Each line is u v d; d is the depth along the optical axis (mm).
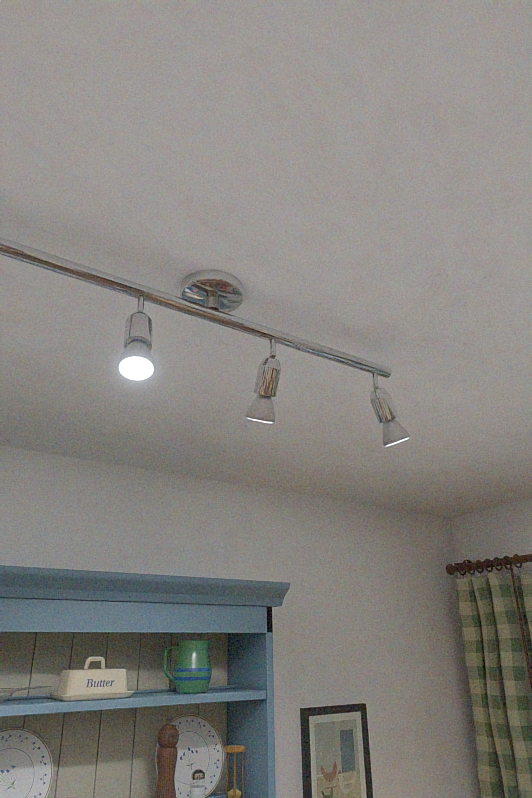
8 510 1489
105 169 660
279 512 1971
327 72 552
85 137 619
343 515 2130
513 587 2008
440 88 570
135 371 724
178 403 1289
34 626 1227
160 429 1439
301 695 1773
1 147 630
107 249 792
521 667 1932
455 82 564
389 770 1855
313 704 1786
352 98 579
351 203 716
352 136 622
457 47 531
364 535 2154
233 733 1560
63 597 1274
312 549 1995
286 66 546
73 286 871
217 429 1444
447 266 837
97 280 764
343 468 1772
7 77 553
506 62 545
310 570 1958
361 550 2119
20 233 759
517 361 1119
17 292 883
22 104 580
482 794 1938
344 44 527
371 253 807
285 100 580
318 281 867
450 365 1132
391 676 1993
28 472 1551
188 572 1707
